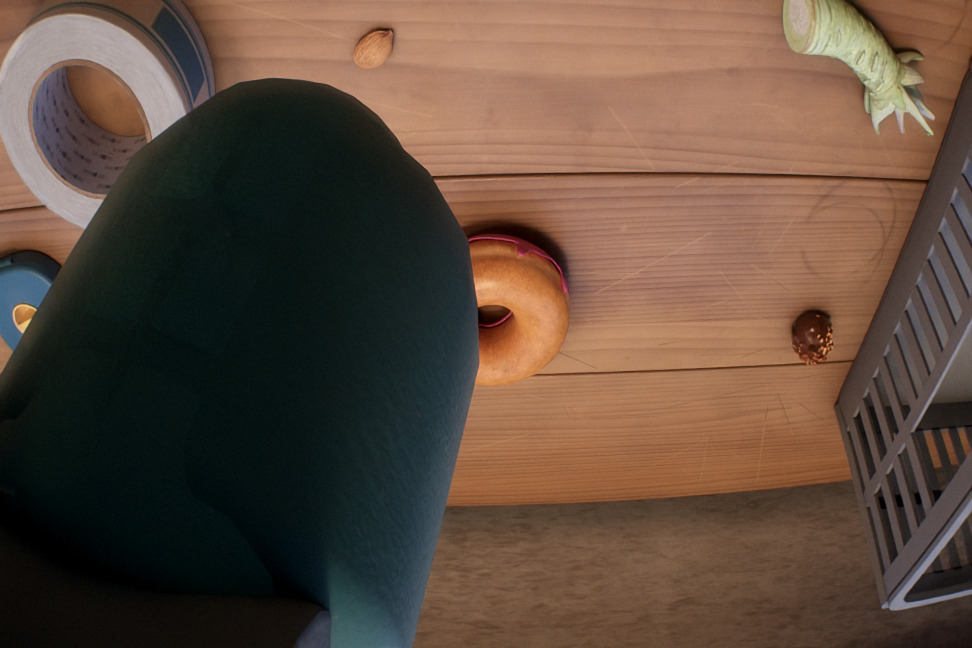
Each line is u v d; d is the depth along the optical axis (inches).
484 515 27.68
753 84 16.09
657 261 19.54
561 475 25.73
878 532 19.75
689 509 27.39
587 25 15.34
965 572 19.32
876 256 19.31
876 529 19.89
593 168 17.70
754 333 21.28
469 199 18.31
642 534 26.89
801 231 18.80
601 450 24.82
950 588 18.83
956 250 18.81
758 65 15.77
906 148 16.95
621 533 26.97
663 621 24.76
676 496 26.76
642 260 19.52
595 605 25.31
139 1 13.70
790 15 14.49
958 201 17.68
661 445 24.70
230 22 15.15
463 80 16.23
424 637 24.82
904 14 14.59
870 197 18.00
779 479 26.29
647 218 18.64
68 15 12.70
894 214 18.33
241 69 15.91
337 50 15.71
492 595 25.72
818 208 18.30
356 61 15.58
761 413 23.71
